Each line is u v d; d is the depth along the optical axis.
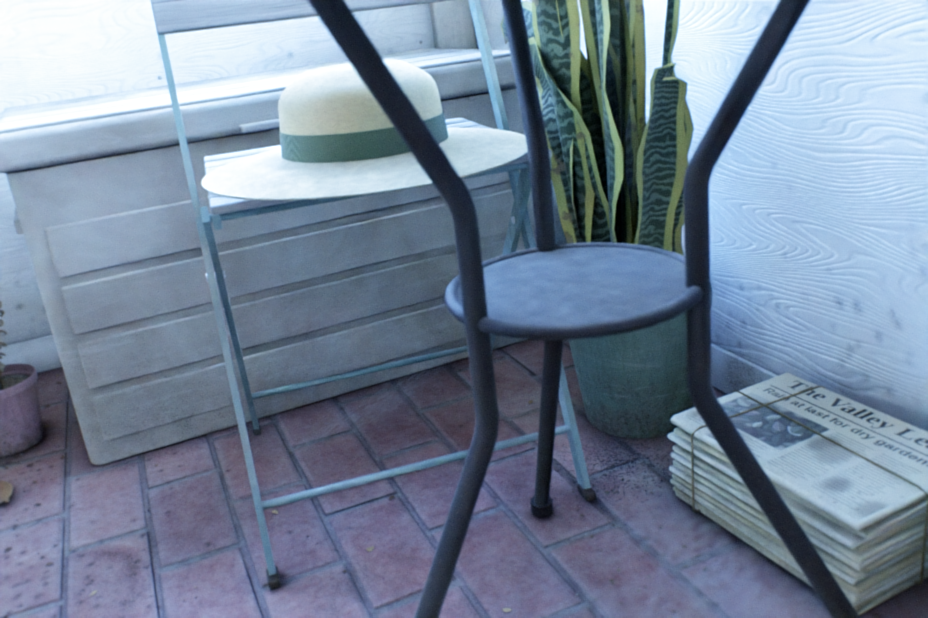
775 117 1.110
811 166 1.072
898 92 0.931
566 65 1.134
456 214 0.615
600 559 0.992
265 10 1.069
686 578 0.946
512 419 1.333
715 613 0.890
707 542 1.000
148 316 1.299
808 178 1.081
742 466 0.695
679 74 1.271
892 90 0.938
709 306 0.665
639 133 1.208
